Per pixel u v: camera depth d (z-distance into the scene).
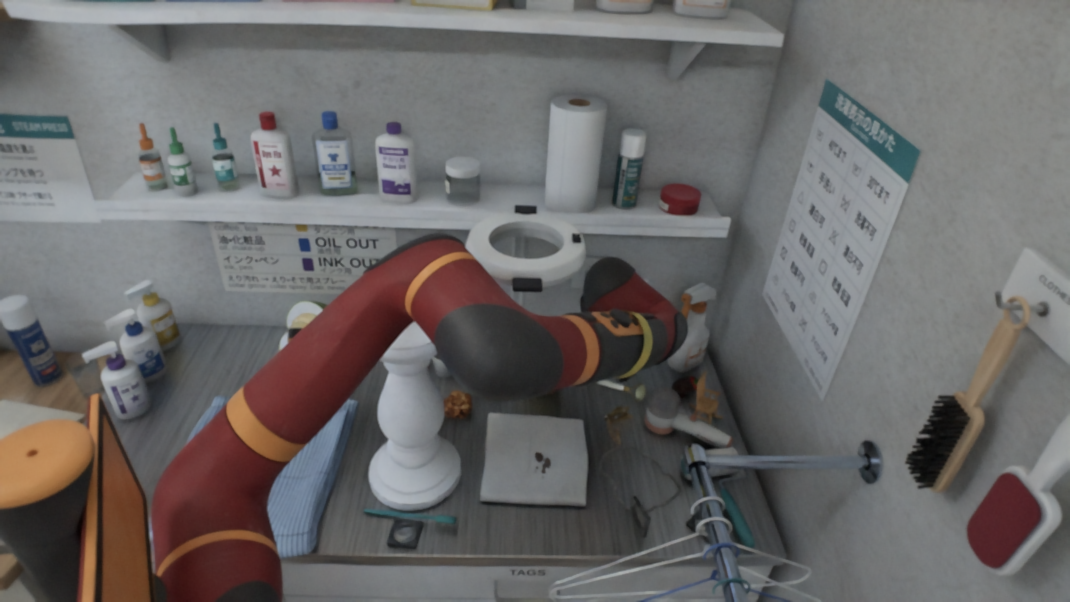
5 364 1.488
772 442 1.205
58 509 0.460
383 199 1.241
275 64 1.191
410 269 0.729
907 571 0.778
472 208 1.240
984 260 0.669
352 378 0.771
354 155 1.297
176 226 1.372
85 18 0.943
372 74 1.208
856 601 0.891
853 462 0.866
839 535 0.952
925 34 0.770
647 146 1.306
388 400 1.038
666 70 1.222
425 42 1.179
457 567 1.100
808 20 1.094
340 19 0.965
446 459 1.160
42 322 1.502
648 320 0.901
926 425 0.680
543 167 1.323
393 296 0.742
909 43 0.804
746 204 1.365
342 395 0.775
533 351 0.678
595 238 1.422
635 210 1.270
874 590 0.848
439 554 1.050
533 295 1.504
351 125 1.262
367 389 1.357
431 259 0.727
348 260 1.431
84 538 0.468
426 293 0.712
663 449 1.264
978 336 0.675
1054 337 0.559
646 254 1.450
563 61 1.206
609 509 1.141
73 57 1.162
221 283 1.458
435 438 1.130
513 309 0.694
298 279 1.455
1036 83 0.599
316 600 1.148
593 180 1.216
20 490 0.442
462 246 0.764
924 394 0.767
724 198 1.377
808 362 1.068
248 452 0.749
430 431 1.065
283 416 0.747
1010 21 0.632
